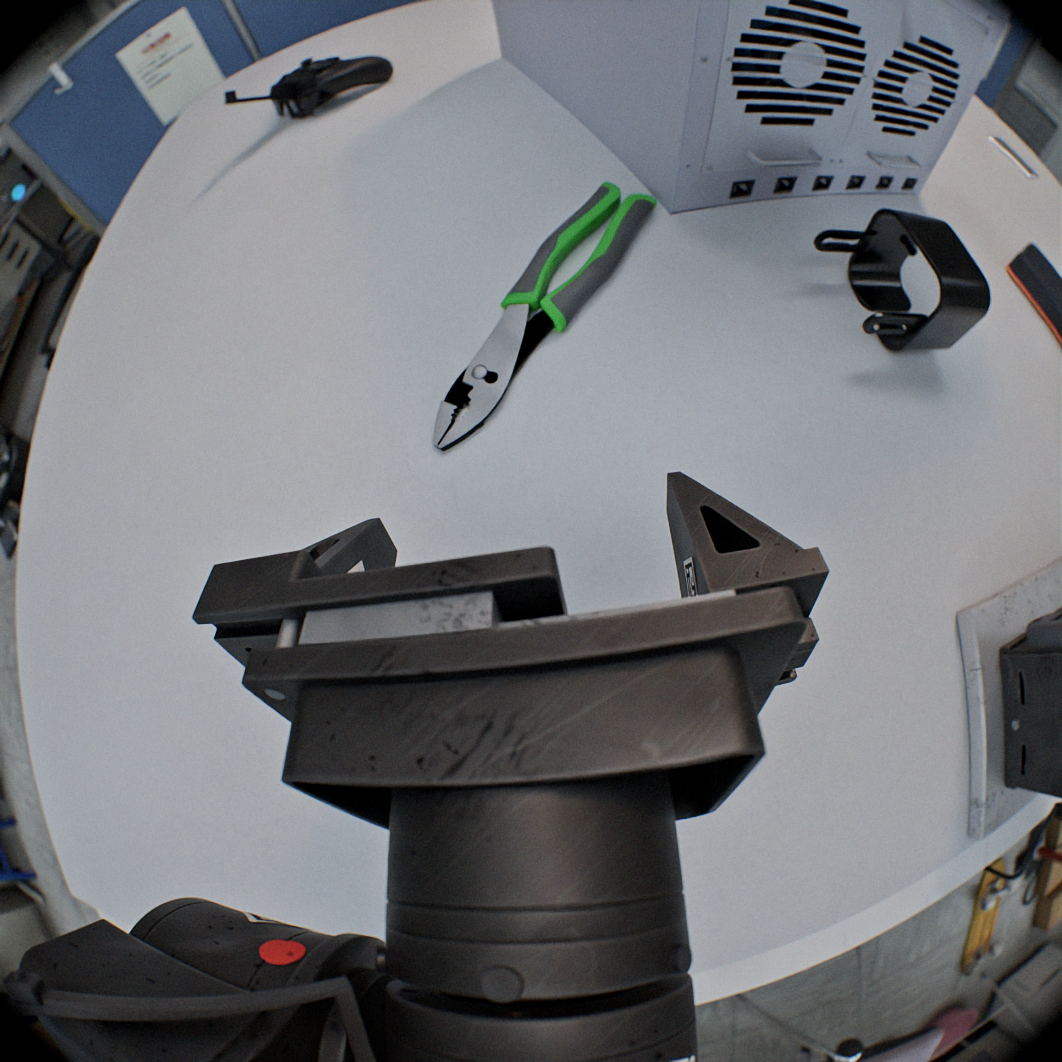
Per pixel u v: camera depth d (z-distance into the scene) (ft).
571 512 0.745
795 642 0.246
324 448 0.811
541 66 0.937
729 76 0.509
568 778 0.210
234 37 1.518
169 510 0.826
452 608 0.284
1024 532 0.648
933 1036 0.964
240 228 1.011
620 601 0.711
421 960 0.165
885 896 0.541
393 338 0.847
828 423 0.737
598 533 0.735
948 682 0.618
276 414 0.840
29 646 0.812
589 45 0.674
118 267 1.103
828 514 0.705
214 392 0.876
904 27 0.304
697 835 0.622
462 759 0.223
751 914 0.575
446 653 0.254
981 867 0.514
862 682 0.643
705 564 0.364
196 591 0.781
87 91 1.160
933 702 0.615
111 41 0.877
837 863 0.576
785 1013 2.408
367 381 0.831
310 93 1.022
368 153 1.020
